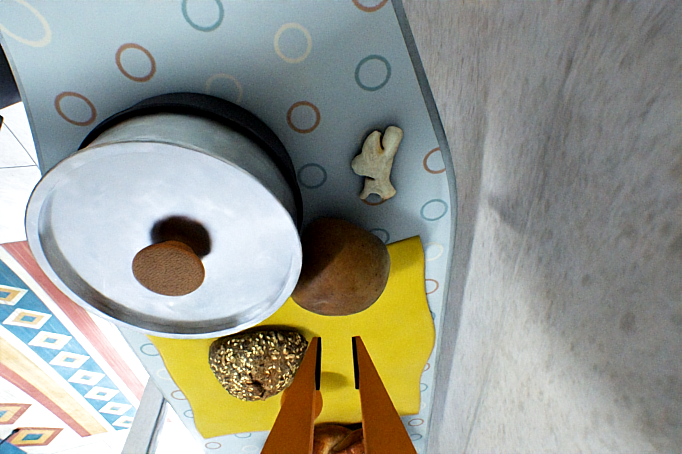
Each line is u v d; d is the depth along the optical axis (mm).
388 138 272
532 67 264
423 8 491
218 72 251
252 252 233
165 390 474
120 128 207
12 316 1583
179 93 248
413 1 533
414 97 270
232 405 504
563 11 229
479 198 383
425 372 488
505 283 348
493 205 353
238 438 563
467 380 493
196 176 199
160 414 1296
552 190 258
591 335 237
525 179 291
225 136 215
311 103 267
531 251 295
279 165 247
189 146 184
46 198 198
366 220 334
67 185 198
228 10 230
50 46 237
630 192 194
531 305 305
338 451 510
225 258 235
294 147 287
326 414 535
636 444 224
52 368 1812
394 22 240
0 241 1360
